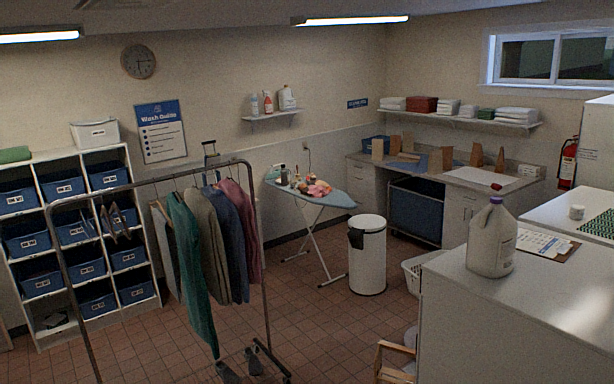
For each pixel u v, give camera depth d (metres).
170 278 2.378
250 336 3.434
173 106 3.892
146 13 2.194
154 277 3.799
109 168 3.684
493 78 4.192
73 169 3.524
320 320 3.566
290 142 4.725
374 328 3.408
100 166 3.639
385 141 4.984
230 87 4.161
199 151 4.155
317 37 4.570
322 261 4.151
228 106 4.202
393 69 5.139
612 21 3.148
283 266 4.504
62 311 3.717
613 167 2.320
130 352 3.344
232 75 4.140
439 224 4.308
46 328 3.491
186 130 4.026
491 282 1.528
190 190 2.413
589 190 2.302
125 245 3.938
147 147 3.857
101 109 3.559
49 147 3.412
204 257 2.518
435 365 1.763
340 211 5.432
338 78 4.871
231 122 4.266
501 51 4.060
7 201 3.013
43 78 3.264
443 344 1.694
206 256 2.459
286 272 4.379
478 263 1.569
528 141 3.951
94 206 3.350
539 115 3.814
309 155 4.921
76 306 2.135
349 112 5.094
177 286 2.304
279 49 4.352
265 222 4.818
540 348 1.328
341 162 5.225
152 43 3.650
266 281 4.238
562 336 1.255
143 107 3.745
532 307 1.368
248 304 3.875
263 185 4.673
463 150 4.594
